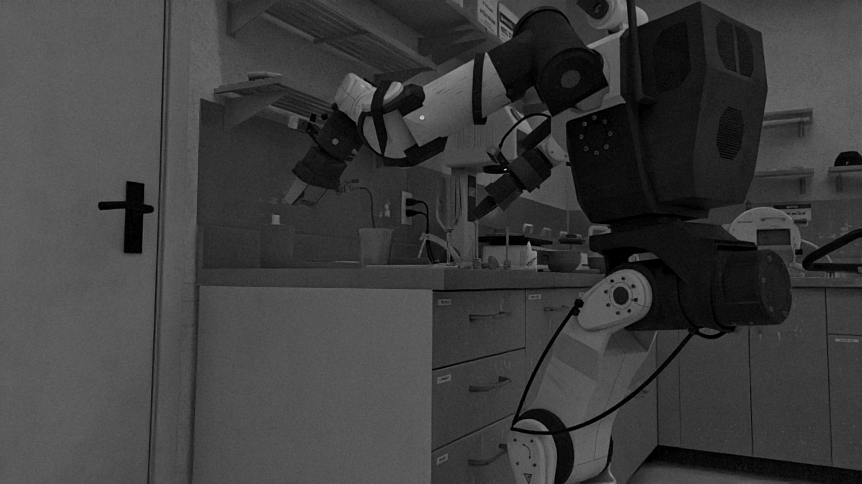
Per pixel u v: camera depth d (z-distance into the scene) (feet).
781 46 12.062
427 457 4.173
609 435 4.188
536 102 11.623
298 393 4.661
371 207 6.632
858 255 11.323
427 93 3.543
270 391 4.775
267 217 5.908
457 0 7.957
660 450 10.856
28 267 4.104
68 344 4.313
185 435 5.095
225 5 5.559
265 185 5.896
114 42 4.656
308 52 6.490
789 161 11.887
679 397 10.548
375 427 4.359
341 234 6.861
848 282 9.547
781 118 11.842
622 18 4.032
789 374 9.879
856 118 11.472
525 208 11.561
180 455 5.052
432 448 4.184
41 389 4.158
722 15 3.497
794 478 9.985
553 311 6.316
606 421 4.130
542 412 4.140
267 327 4.824
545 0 12.797
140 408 4.765
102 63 4.571
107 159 4.583
